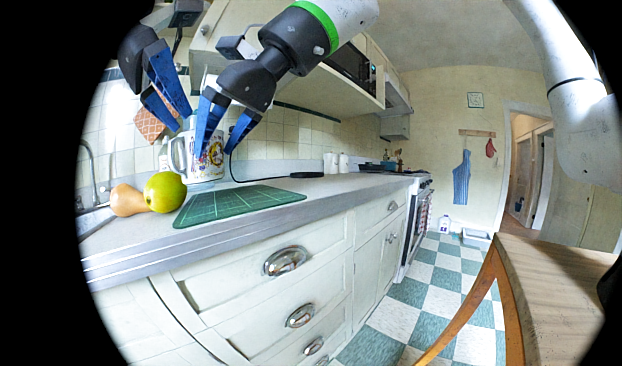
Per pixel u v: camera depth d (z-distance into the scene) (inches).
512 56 25.47
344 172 42.42
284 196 9.63
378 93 33.82
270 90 6.17
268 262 8.07
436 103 71.48
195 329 3.35
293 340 10.23
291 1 10.35
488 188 62.67
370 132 59.96
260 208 6.78
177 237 3.19
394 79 48.58
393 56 62.33
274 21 3.03
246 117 6.76
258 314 7.46
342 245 15.04
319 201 9.95
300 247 10.37
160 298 2.17
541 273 2.64
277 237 8.77
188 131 3.97
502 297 3.75
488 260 7.23
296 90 23.05
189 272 4.04
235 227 5.55
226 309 5.54
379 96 33.87
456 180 73.72
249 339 6.68
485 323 20.68
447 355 16.63
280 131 28.82
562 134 2.52
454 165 73.53
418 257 56.78
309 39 4.15
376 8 4.11
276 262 8.18
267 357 7.45
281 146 29.86
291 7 2.89
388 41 49.91
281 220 7.69
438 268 48.22
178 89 2.05
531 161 65.36
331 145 42.72
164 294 2.44
